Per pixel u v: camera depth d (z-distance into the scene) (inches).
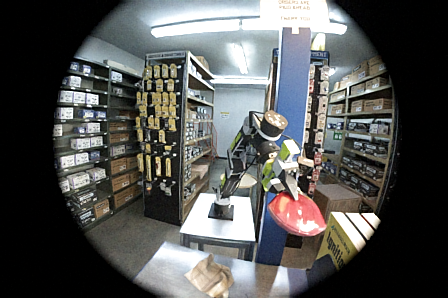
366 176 74.31
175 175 77.75
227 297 14.60
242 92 218.31
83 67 58.40
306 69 17.08
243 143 24.33
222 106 226.31
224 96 224.17
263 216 20.97
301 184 65.49
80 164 61.78
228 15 63.55
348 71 110.85
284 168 12.37
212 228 28.56
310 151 67.61
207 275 18.08
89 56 69.87
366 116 99.24
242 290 16.20
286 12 16.69
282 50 17.39
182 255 21.19
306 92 17.37
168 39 87.77
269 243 20.18
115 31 70.59
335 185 80.55
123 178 90.09
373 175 69.11
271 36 78.39
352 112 95.91
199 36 83.81
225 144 231.35
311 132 62.38
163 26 71.47
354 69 93.80
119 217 80.71
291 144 12.23
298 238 70.84
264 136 15.22
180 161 76.14
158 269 18.10
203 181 117.60
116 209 83.67
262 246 20.44
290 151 11.70
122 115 95.10
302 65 17.12
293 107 17.85
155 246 64.53
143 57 107.71
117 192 84.43
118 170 86.68
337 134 197.47
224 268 18.41
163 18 66.28
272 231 19.92
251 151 224.37
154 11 60.38
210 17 65.66
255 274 18.72
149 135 72.13
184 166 80.62
